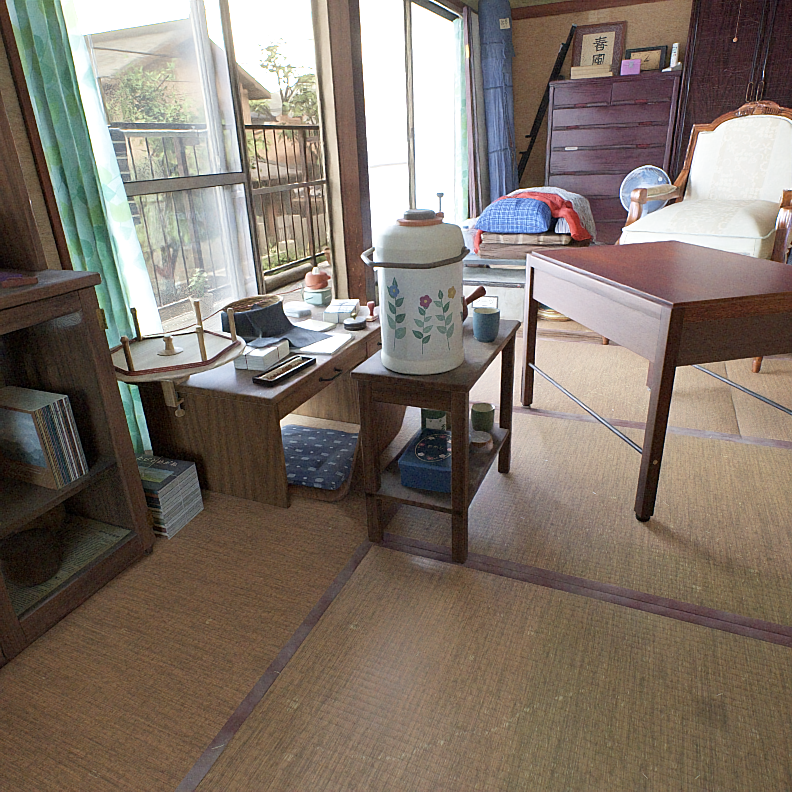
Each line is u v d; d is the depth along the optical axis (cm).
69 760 96.7
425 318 119.0
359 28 281.3
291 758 95.4
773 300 131.4
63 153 157.2
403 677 108.9
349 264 319.5
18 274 116.6
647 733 96.7
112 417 128.0
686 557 136.2
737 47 387.7
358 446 152.0
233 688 108.3
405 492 139.4
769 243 220.8
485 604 125.2
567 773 91.2
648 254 180.7
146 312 187.2
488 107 437.5
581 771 91.4
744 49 386.6
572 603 124.3
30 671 114.0
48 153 154.9
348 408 207.8
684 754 93.2
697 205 246.8
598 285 154.6
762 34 380.2
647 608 122.0
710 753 93.2
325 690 107.1
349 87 283.8
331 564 139.4
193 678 110.8
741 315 131.2
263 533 151.9
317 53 282.1
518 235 309.2
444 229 115.0
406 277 116.4
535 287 195.3
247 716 102.9
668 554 137.5
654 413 137.2
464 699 104.1
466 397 121.2
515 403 220.1
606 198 466.6
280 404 152.3
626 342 147.3
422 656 113.2
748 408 207.3
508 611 123.0
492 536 146.7
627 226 259.5
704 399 215.8
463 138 448.5
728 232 223.3
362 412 132.3
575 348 274.2
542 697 103.8
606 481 167.6
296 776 92.6
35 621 116.9
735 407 208.6
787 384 225.2
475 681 107.4
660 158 441.7
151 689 108.9
